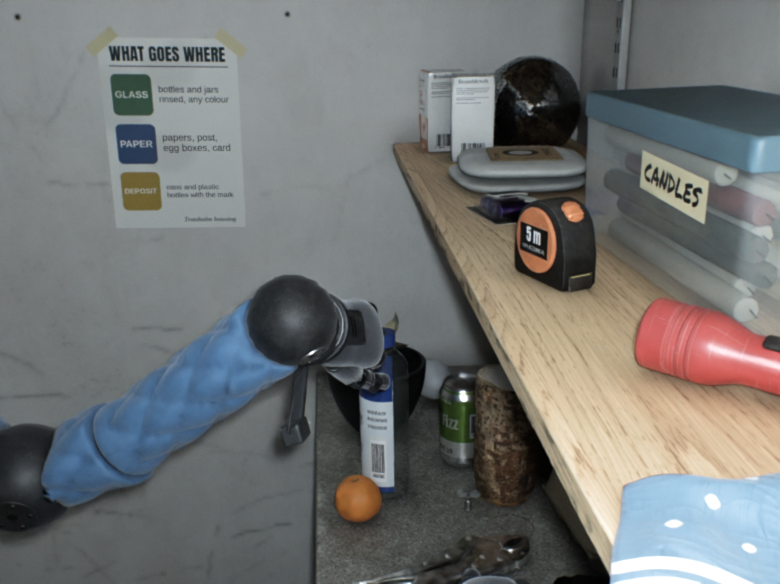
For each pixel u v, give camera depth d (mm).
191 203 1424
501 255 783
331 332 680
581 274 680
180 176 1408
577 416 480
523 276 723
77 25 1325
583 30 1380
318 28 1352
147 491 1589
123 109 1368
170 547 1631
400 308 1513
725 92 761
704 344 492
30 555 1612
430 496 1146
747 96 727
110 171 1397
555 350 570
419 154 1304
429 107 1294
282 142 1404
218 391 691
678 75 1025
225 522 1623
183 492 1596
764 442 450
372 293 1500
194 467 1581
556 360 555
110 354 1499
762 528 367
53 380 1506
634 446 448
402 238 1472
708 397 500
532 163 1022
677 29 1024
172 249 1447
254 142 1401
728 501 376
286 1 1336
